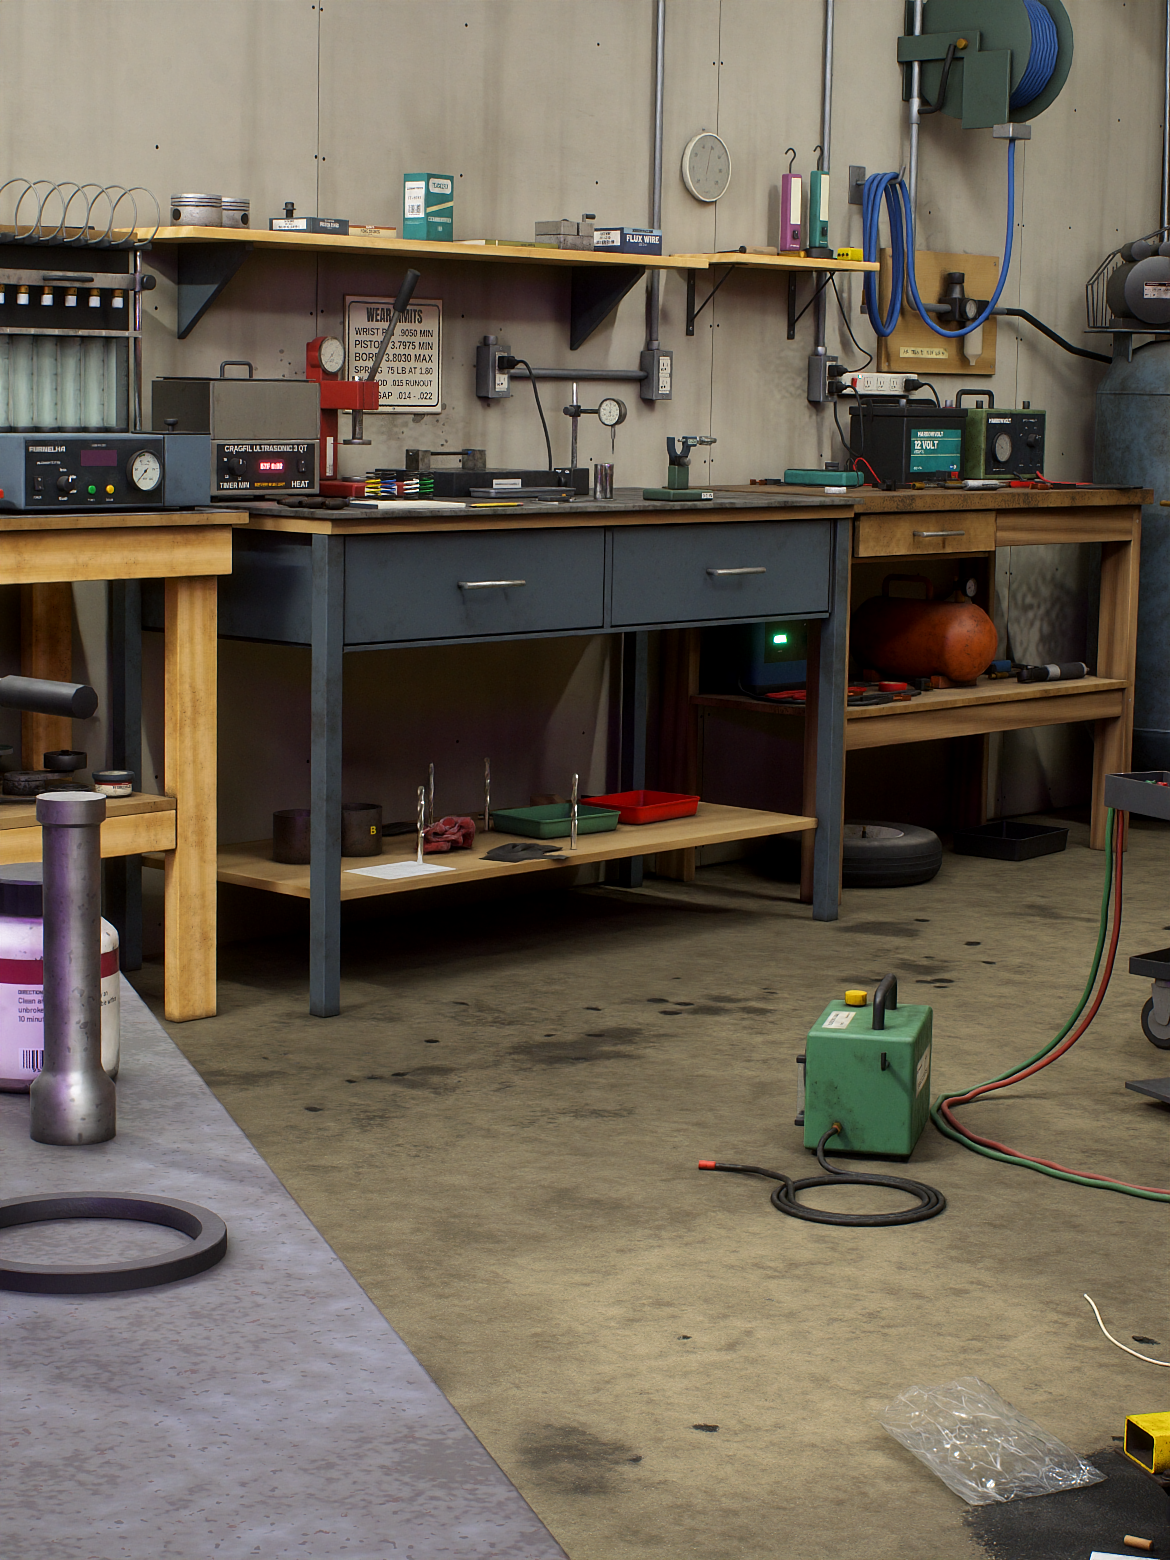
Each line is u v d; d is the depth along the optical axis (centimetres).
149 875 580.2
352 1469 91.3
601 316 644.8
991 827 747.8
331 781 527.2
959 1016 543.2
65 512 498.6
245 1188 122.7
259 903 601.9
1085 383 799.3
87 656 563.7
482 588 551.3
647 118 662.2
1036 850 728.8
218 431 544.6
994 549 686.6
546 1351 351.2
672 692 681.4
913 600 712.6
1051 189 778.6
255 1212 119.2
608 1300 371.2
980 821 768.0
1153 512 752.1
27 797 509.5
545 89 637.7
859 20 713.3
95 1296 107.9
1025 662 791.9
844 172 715.0
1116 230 802.7
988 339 761.8
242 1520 87.0
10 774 520.9
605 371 657.3
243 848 580.9
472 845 590.0
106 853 509.6
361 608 529.5
